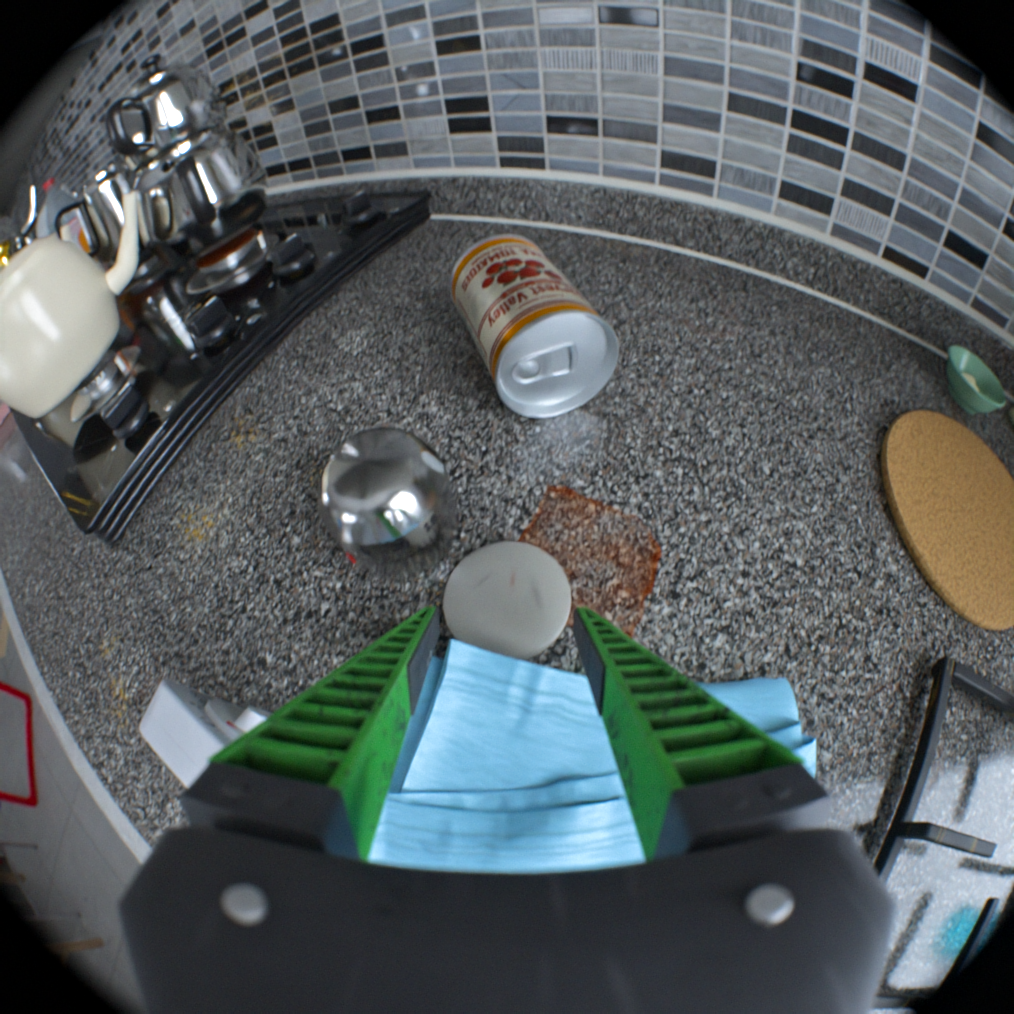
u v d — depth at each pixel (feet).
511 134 1.197
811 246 1.021
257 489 0.889
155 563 0.814
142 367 1.033
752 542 0.732
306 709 0.305
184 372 0.962
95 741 0.591
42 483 1.042
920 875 0.356
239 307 1.099
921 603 0.621
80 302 0.746
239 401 1.058
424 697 0.602
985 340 0.831
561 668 0.657
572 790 0.514
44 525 0.929
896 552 0.683
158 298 1.321
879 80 0.499
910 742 0.498
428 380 1.006
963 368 0.879
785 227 1.053
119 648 0.707
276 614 0.735
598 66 0.883
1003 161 0.400
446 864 0.461
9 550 0.898
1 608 4.132
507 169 1.323
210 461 0.954
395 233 1.365
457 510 0.784
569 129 1.113
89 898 2.027
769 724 0.536
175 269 1.474
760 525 0.747
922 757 0.446
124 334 1.214
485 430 0.910
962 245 0.714
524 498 0.819
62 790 2.742
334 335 1.155
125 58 0.897
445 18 0.840
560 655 0.668
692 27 0.657
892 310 1.008
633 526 0.771
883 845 0.401
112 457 0.832
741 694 0.574
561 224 1.383
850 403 0.886
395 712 0.357
